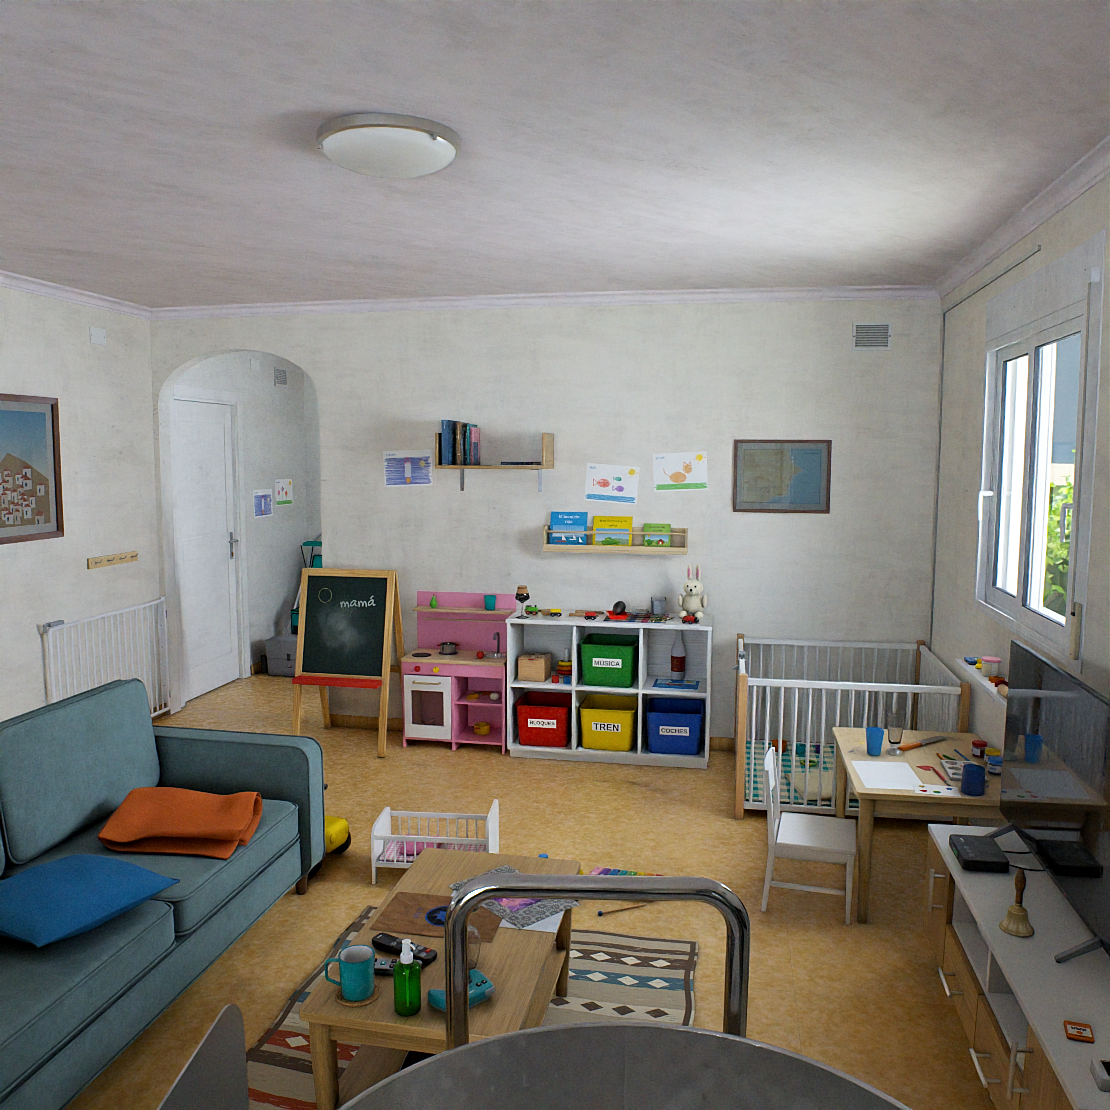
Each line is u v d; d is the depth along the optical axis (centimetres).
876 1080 239.5
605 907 336.9
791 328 490.5
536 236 375.1
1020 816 267.8
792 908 335.5
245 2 177.2
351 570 519.5
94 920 223.1
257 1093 232.0
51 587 481.5
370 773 479.6
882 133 249.9
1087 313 268.8
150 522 566.2
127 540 544.2
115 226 353.3
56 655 486.1
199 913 265.2
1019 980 202.5
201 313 550.6
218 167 282.1
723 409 501.5
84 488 505.4
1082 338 282.6
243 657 682.0
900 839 396.3
